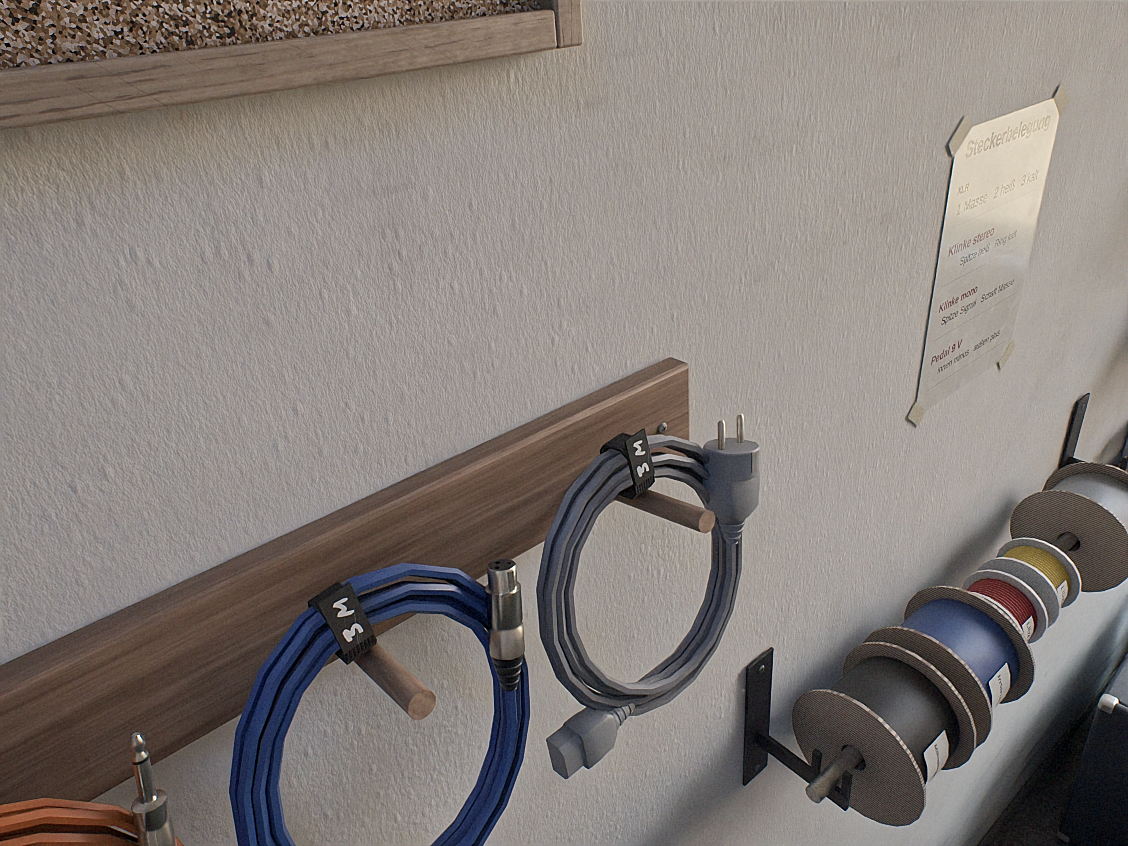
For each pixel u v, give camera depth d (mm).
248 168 355
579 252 493
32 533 348
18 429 331
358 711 501
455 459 474
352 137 380
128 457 362
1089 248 1046
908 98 668
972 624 899
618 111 477
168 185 337
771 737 863
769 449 711
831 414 761
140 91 301
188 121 334
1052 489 1148
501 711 456
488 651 447
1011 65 758
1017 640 894
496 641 430
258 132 352
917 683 835
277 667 363
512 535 505
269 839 374
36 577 355
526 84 430
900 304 776
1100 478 1116
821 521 821
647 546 641
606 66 460
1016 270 919
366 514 432
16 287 315
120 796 416
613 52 460
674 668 537
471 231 438
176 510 384
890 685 832
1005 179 826
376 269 409
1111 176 1010
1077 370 1179
